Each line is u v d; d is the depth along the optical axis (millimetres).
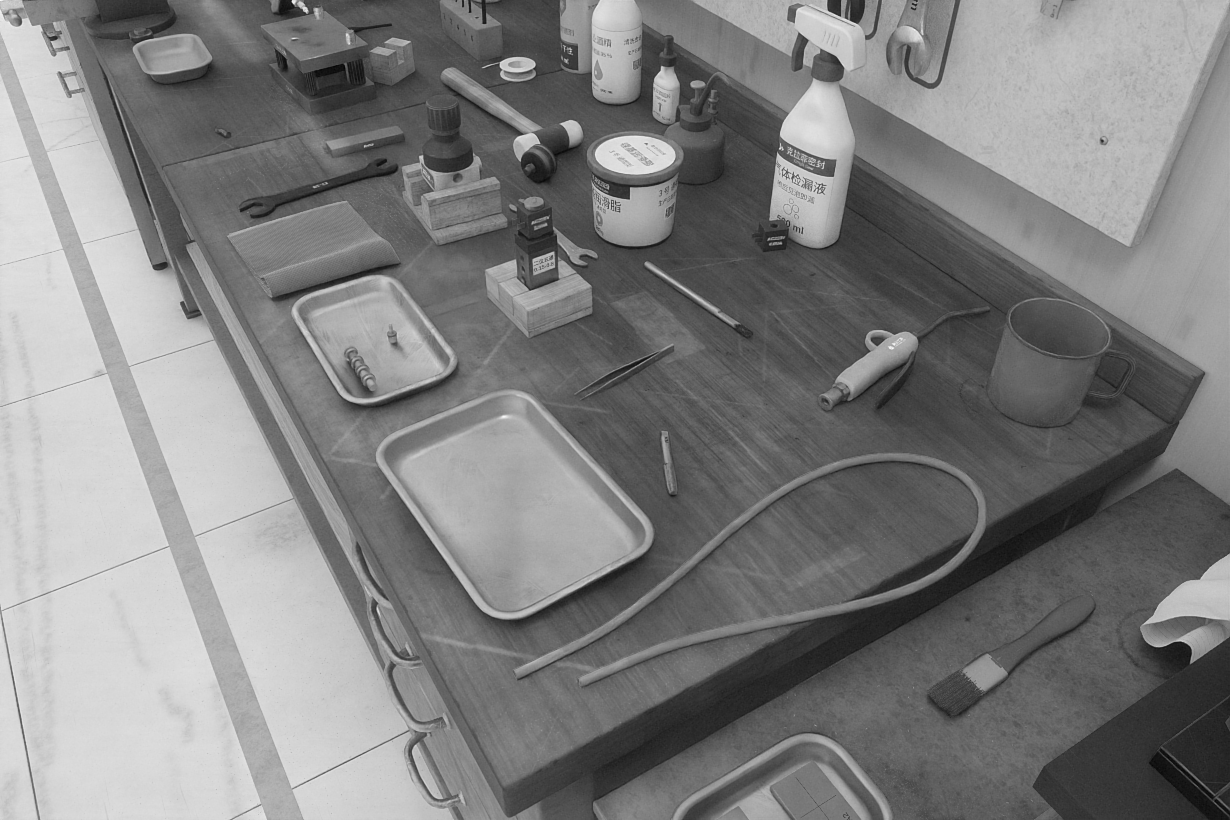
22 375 2309
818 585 812
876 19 1076
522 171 1310
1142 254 940
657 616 788
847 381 965
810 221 1153
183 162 1322
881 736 767
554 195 1265
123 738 1635
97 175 2993
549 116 1428
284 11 1691
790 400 979
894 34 1017
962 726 774
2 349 2379
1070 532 921
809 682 802
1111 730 502
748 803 726
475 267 1145
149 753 1616
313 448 940
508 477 898
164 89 1485
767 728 772
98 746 1624
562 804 798
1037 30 913
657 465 912
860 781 722
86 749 1620
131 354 2368
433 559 829
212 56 1574
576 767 718
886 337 1035
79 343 2398
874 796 712
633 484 894
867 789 717
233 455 2120
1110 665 816
